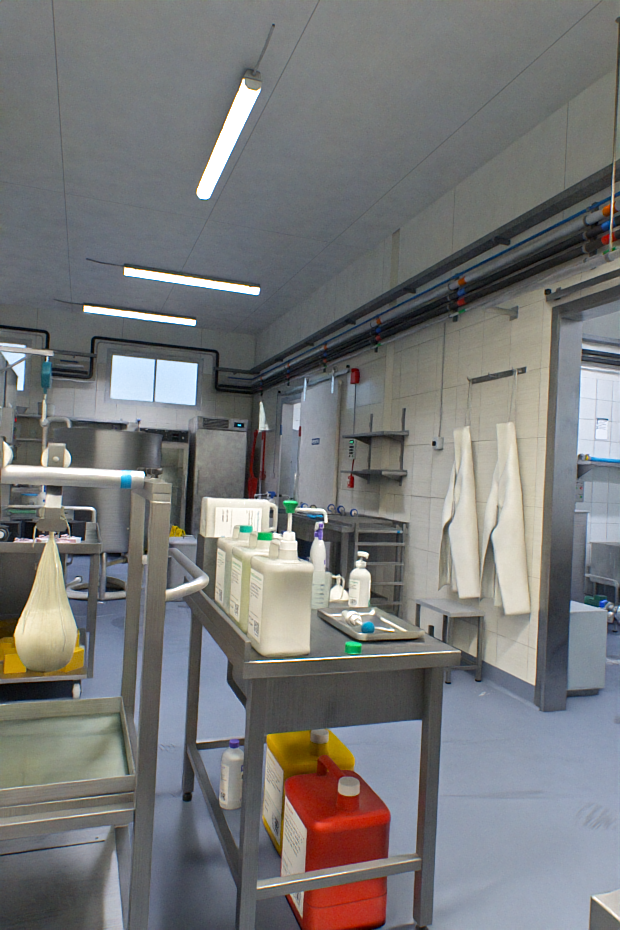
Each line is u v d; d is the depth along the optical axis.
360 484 5.948
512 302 3.946
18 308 8.811
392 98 3.616
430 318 4.778
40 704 1.796
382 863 1.684
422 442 4.902
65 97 3.768
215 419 8.933
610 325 6.235
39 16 3.096
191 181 4.779
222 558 2.022
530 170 3.849
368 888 1.731
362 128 3.941
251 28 3.106
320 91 3.585
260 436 9.402
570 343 3.552
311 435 7.139
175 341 9.541
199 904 1.805
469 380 4.254
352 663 1.604
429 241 4.964
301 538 5.765
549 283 3.270
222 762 2.338
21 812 1.312
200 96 3.690
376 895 1.740
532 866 2.066
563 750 2.997
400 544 4.897
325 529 5.703
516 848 2.164
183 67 3.432
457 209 4.604
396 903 1.851
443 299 4.578
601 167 3.307
